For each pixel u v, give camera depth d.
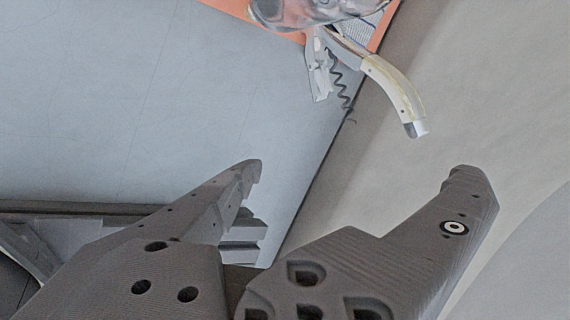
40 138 0.185
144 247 0.057
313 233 0.267
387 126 0.227
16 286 0.108
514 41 0.232
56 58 0.170
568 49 0.253
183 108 0.208
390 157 0.239
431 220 0.067
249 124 0.231
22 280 0.113
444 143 0.256
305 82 0.233
